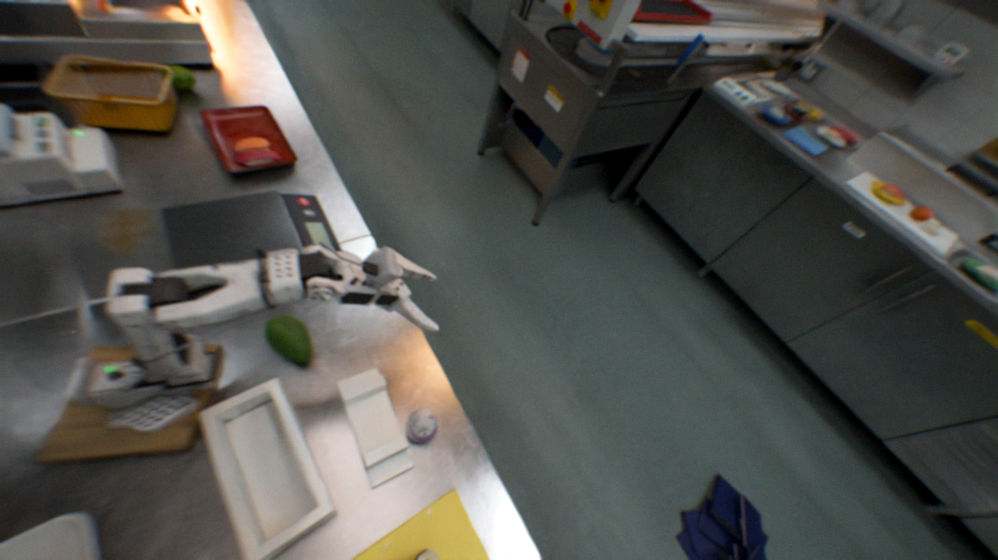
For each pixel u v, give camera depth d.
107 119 0.752
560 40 1.845
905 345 1.603
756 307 2.056
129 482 0.475
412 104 2.596
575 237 2.243
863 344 1.719
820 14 2.732
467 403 1.499
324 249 0.435
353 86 2.536
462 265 1.896
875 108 1.960
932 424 1.611
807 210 1.737
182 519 0.468
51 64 0.837
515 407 1.541
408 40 3.110
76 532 0.436
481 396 1.531
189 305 0.366
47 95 0.733
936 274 1.466
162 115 0.773
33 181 0.623
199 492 0.486
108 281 0.606
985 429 1.495
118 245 0.643
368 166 2.131
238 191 0.772
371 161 2.161
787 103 2.036
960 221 1.563
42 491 0.451
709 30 1.799
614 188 2.651
